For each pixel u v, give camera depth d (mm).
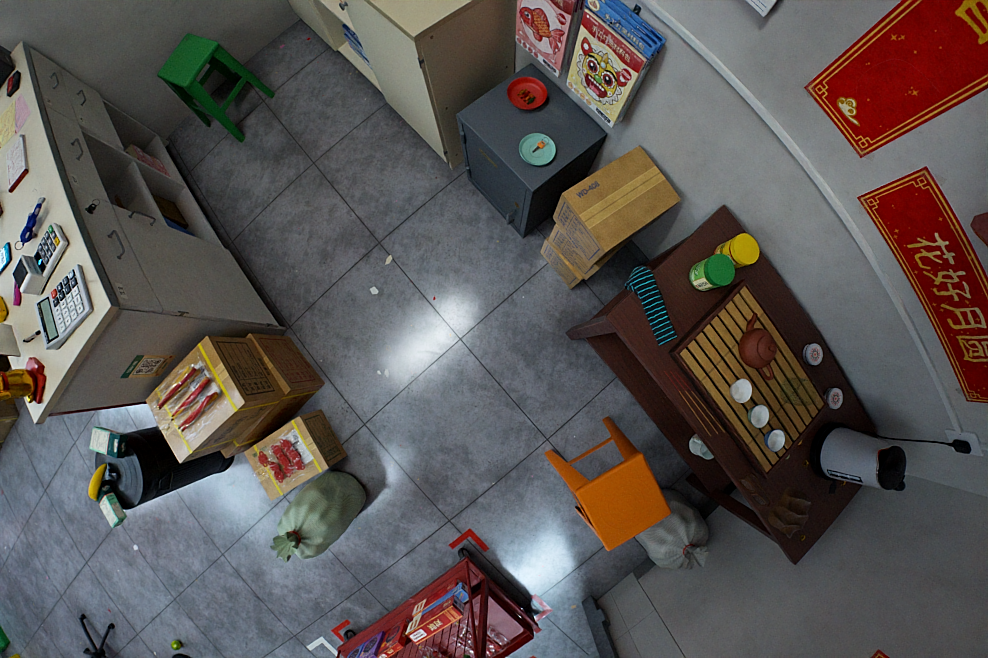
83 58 990
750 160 752
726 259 795
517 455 1589
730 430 844
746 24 516
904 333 643
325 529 1191
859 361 827
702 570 1266
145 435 1135
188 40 1205
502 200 1455
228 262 1452
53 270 690
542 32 896
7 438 1569
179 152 1642
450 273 1618
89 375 774
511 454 1589
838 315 810
